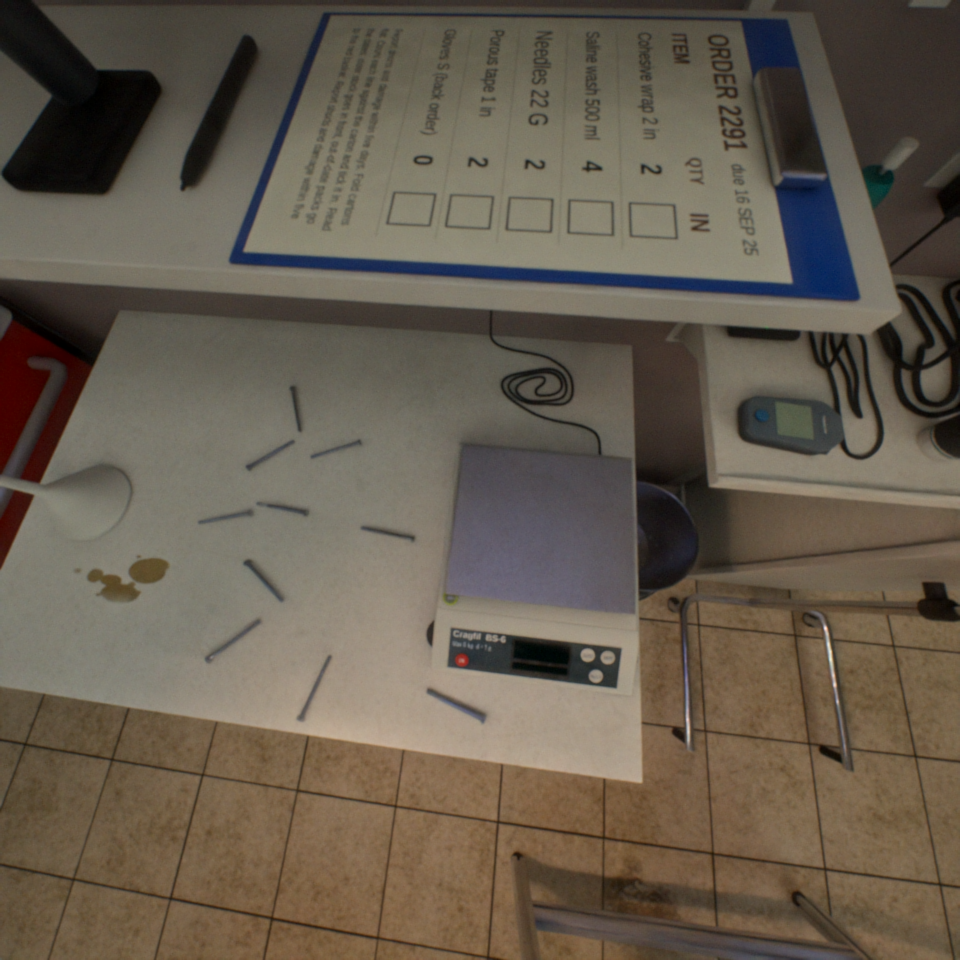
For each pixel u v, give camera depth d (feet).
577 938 3.466
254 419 2.021
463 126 0.759
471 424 1.965
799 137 0.677
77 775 4.017
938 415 1.282
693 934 2.917
